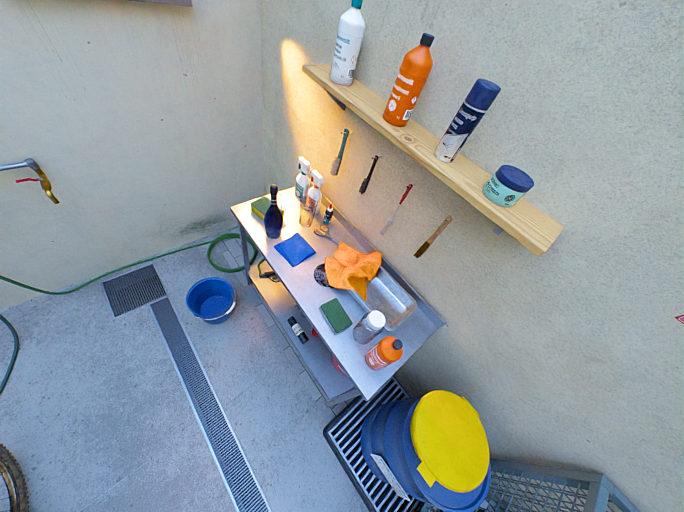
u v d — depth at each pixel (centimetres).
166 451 132.0
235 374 159.8
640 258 58.0
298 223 134.6
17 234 130.0
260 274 178.8
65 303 162.3
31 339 147.4
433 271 108.4
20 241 133.1
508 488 130.1
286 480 135.7
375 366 93.9
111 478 122.2
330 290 114.5
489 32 62.1
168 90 125.5
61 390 137.1
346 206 137.5
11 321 150.4
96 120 116.8
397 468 101.5
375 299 116.5
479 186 69.3
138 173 145.1
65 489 117.0
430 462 79.5
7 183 113.5
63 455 123.2
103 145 125.3
